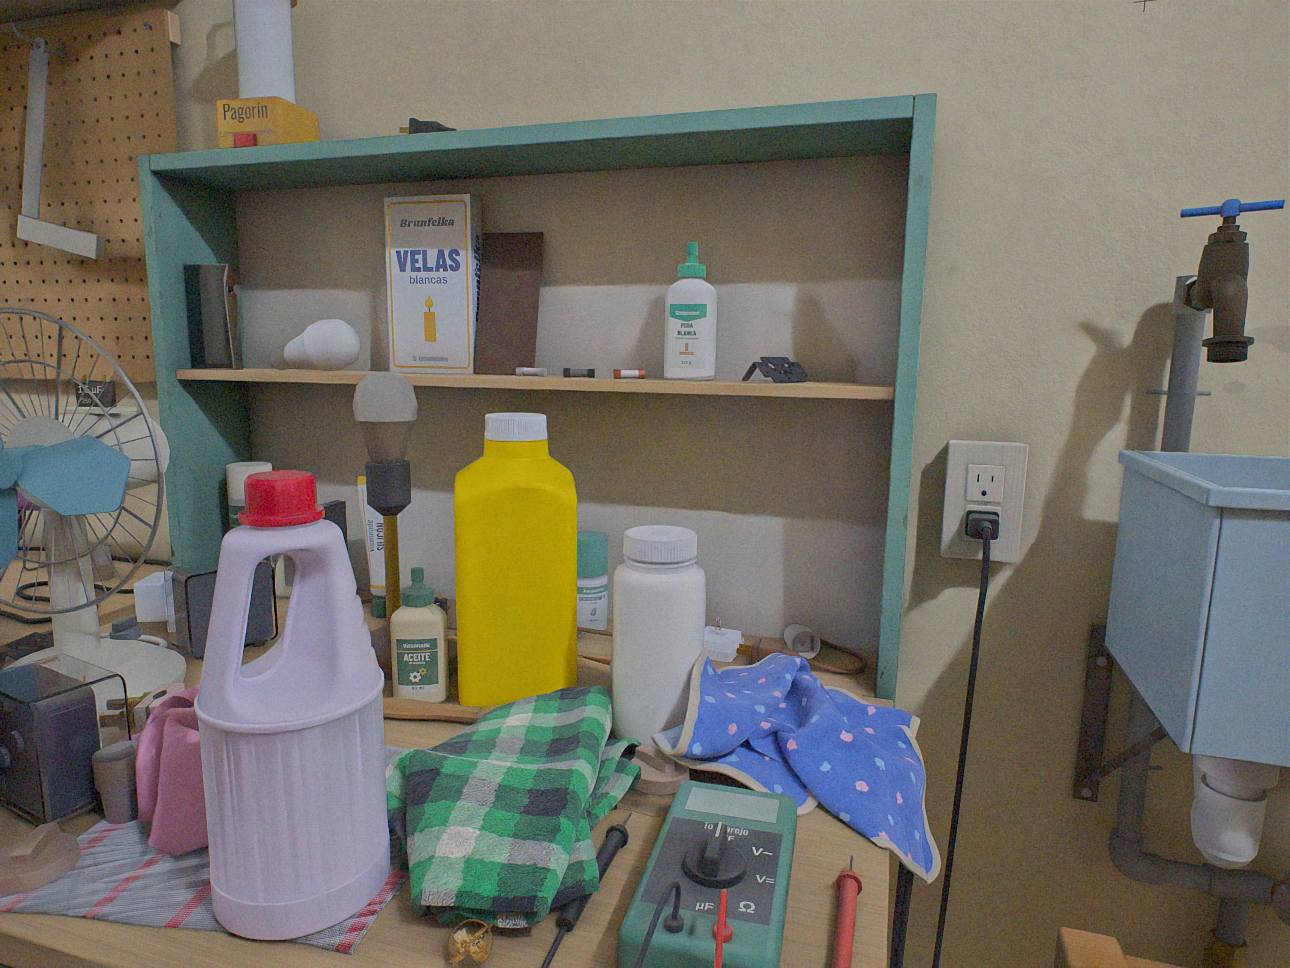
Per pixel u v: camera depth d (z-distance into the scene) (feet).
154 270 2.984
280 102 2.832
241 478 3.160
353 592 1.416
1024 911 2.787
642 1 2.713
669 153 2.553
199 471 3.212
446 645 2.300
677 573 1.965
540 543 2.180
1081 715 2.623
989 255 2.509
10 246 3.661
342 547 1.403
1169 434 2.319
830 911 1.464
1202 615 1.681
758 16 2.608
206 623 2.577
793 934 1.404
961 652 2.719
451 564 3.246
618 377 2.654
